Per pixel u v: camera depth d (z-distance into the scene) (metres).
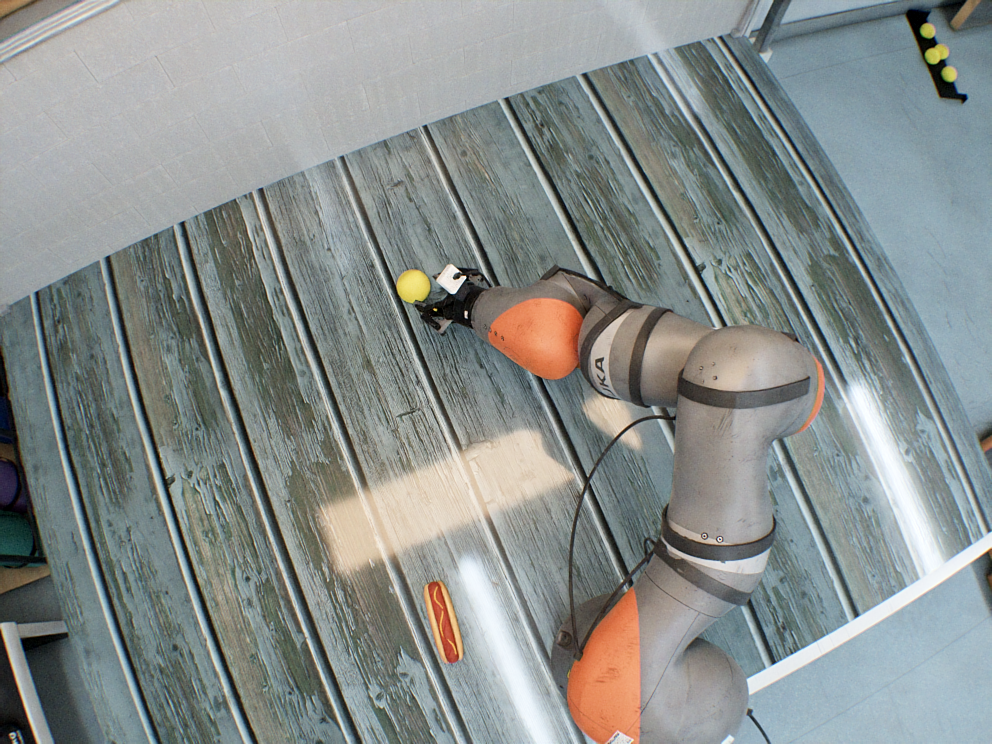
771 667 1.198
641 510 1.269
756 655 1.201
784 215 1.411
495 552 1.253
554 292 1.070
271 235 1.406
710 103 1.479
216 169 1.311
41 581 1.911
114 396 1.328
